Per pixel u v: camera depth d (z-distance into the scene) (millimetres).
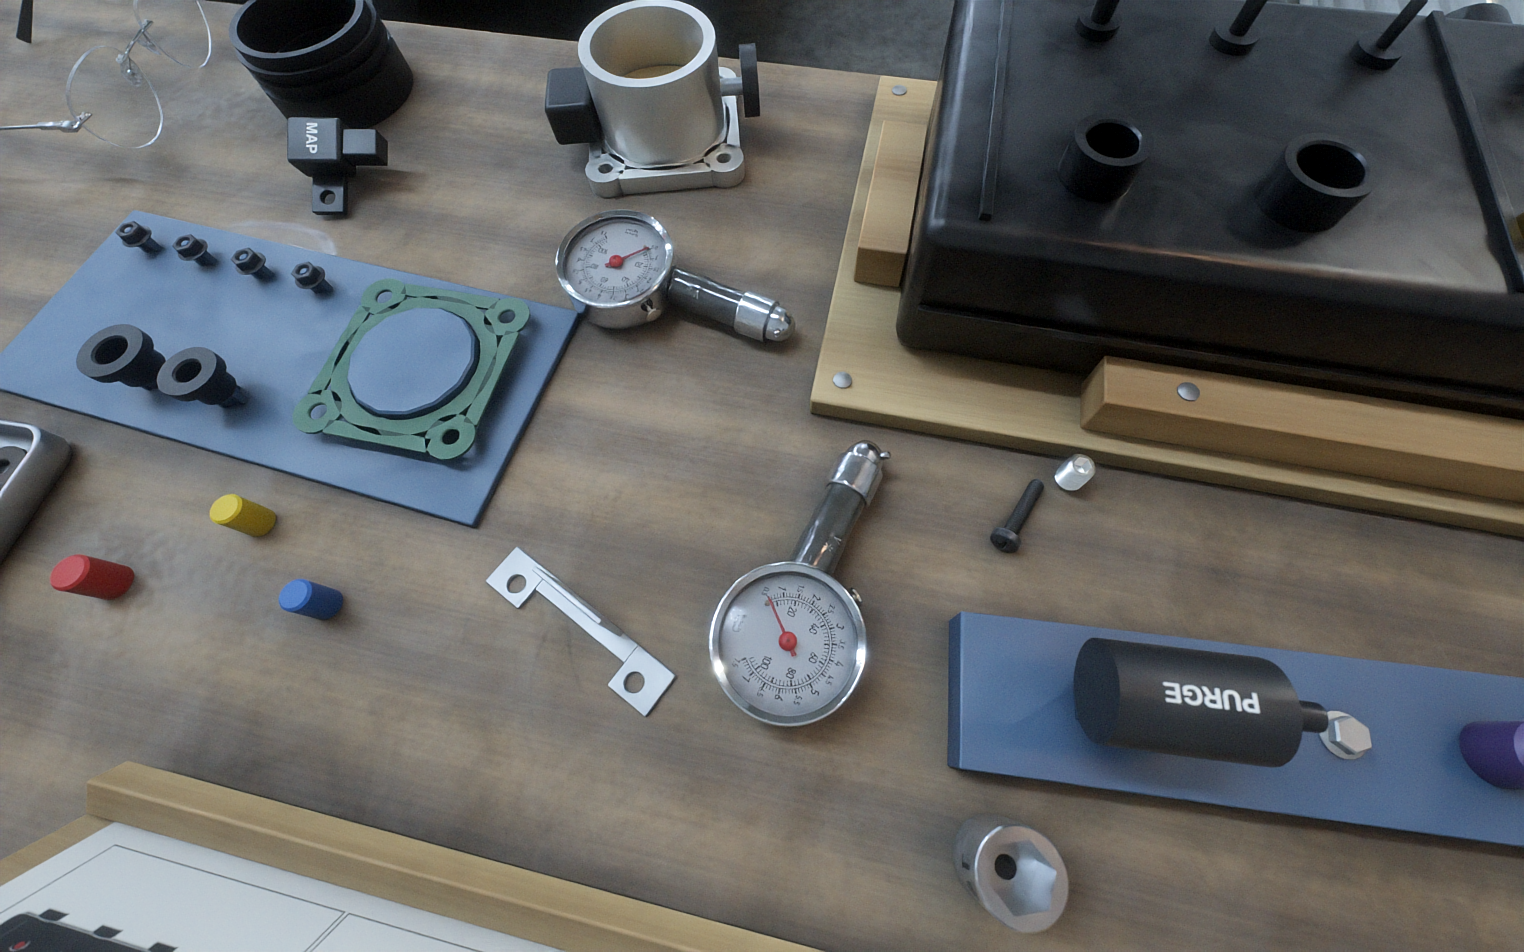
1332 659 204
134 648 235
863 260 267
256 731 222
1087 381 248
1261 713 153
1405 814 185
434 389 259
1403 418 221
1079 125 198
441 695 225
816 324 286
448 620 236
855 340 268
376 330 273
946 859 200
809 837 203
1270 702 153
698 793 209
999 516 246
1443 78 222
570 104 303
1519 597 227
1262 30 235
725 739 216
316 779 215
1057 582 235
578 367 280
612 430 267
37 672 233
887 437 262
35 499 256
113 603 242
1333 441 219
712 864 201
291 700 226
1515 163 204
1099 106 221
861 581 237
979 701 202
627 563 243
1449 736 194
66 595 244
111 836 191
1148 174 207
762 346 282
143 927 166
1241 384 228
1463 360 202
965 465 255
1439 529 238
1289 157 189
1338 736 190
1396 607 227
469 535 249
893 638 228
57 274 313
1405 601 228
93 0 409
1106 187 198
